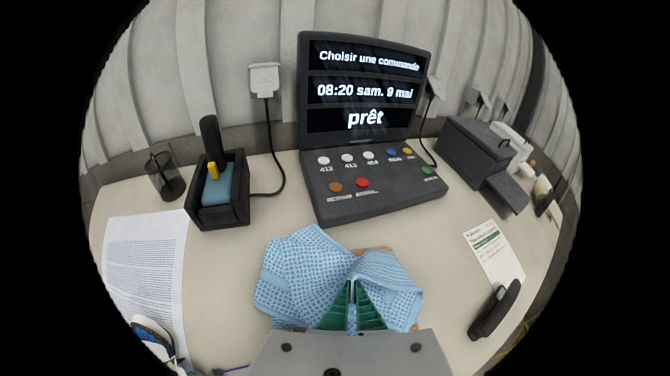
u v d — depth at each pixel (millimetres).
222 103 411
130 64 208
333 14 343
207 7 234
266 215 355
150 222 288
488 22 370
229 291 233
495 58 523
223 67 352
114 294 105
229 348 162
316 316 203
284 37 338
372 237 337
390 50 342
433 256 307
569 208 430
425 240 335
